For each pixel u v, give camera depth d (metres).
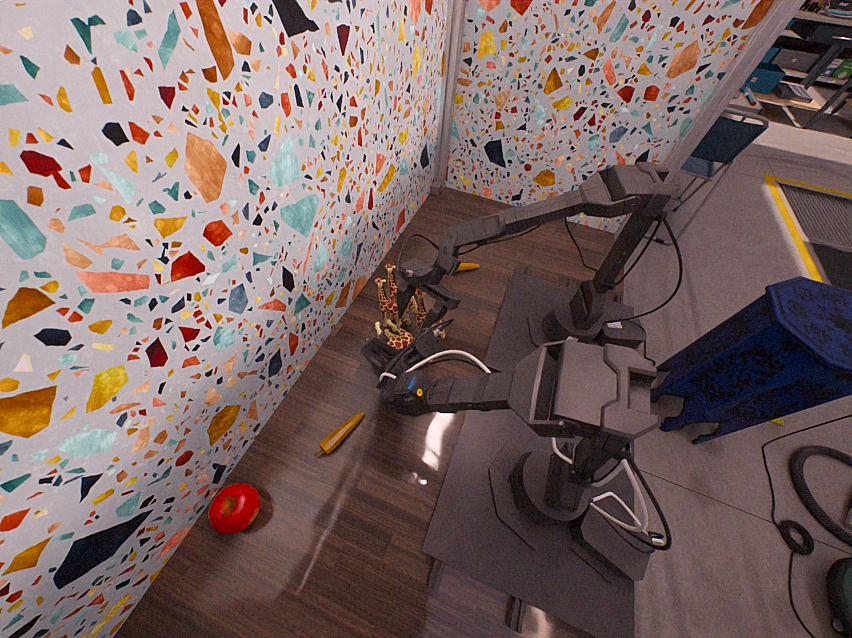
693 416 1.305
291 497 0.614
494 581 0.538
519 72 0.915
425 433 0.702
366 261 0.902
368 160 0.721
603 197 0.493
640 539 0.432
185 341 0.430
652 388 1.598
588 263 1.067
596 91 0.884
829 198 2.841
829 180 3.042
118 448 0.392
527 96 0.952
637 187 0.478
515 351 0.812
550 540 0.570
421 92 0.862
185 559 0.549
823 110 3.596
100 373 0.343
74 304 0.301
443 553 0.556
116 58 0.270
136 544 0.470
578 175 1.067
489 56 0.912
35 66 0.231
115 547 0.437
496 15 0.841
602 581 0.547
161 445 0.451
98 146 0.278
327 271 0.718
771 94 3.821
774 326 0.984
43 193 0.257
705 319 1.894
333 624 0.514
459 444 0.667
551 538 0.572
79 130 0.264
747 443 1.462
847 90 4.795
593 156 1.008
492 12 0.839
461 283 0.976
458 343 0.846
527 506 0.559
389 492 0.630
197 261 0.406
